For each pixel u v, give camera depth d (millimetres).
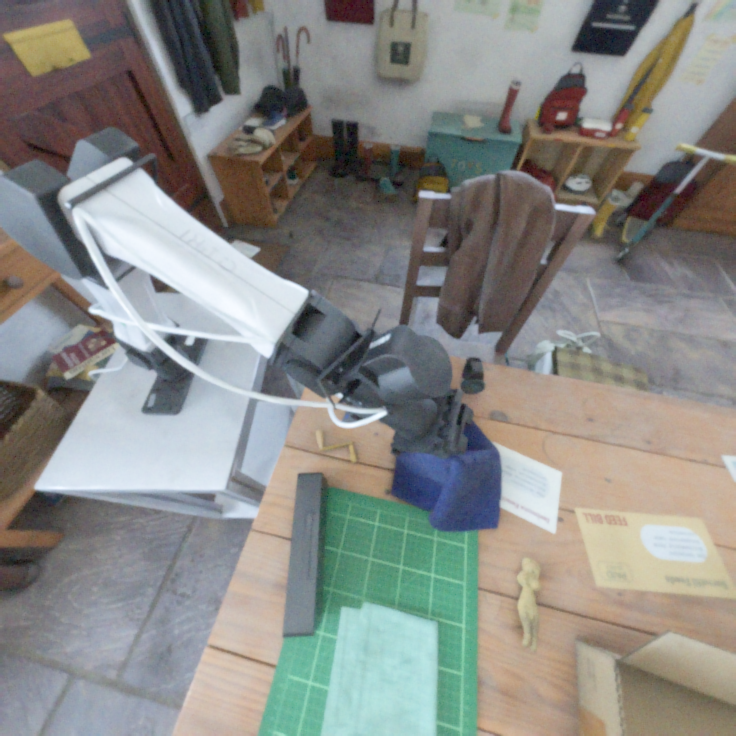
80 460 494
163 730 835
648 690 377
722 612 426
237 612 413
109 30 1234
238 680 377
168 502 738
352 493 500
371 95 2392
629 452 553
